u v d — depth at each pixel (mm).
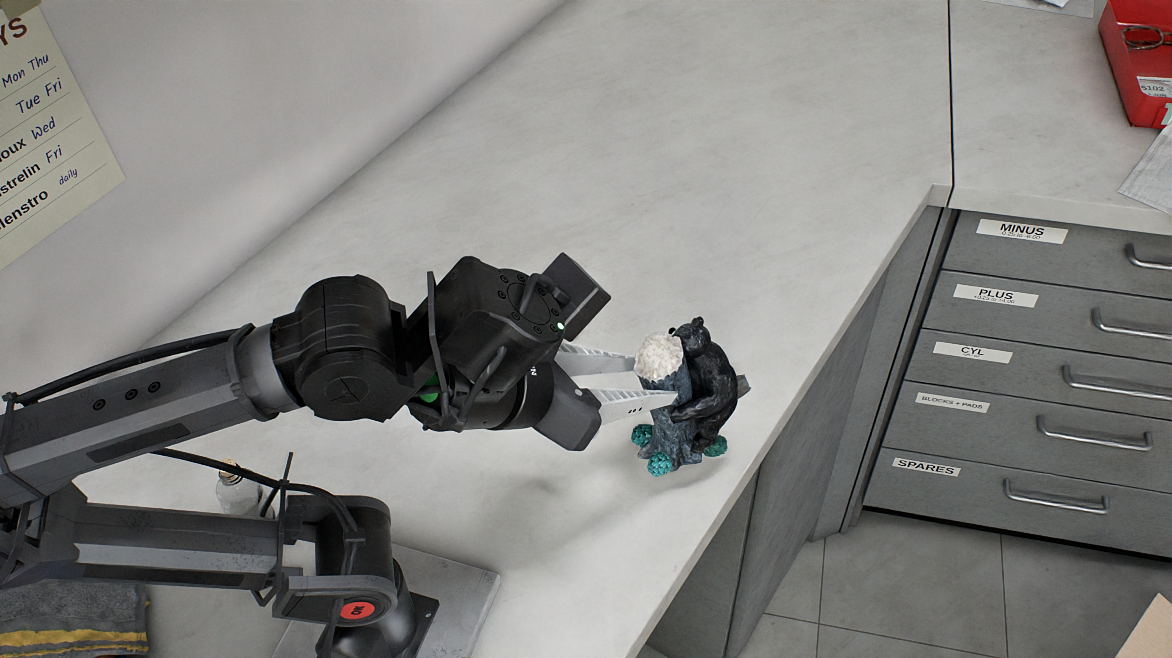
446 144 1365
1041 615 1858
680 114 1400
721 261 1210
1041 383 1553
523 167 1330
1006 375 1556
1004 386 1575
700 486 1003
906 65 1468
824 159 1331
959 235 1375
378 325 608
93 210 1008
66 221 985
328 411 608
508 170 1327
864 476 1856
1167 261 1334
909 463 1768
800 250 1220
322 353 583
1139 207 1260
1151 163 1313
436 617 900
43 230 967
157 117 1028
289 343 598
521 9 1503
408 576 927
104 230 1029
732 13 1566
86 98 952
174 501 1001
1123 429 1590
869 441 1747
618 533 970
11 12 856
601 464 1022
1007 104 1403
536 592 931
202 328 1152
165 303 1139
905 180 1301
